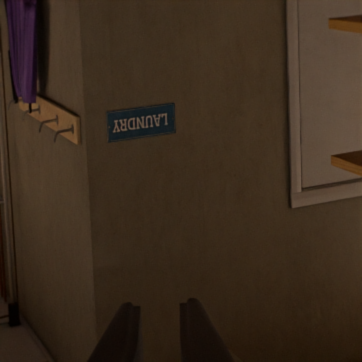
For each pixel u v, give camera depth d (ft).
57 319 16.447
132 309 0.468
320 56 15.181
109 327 0.447
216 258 14.950
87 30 13.827
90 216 14.162
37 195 16.952
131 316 0.460
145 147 14.336
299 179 15.251
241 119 14.827
